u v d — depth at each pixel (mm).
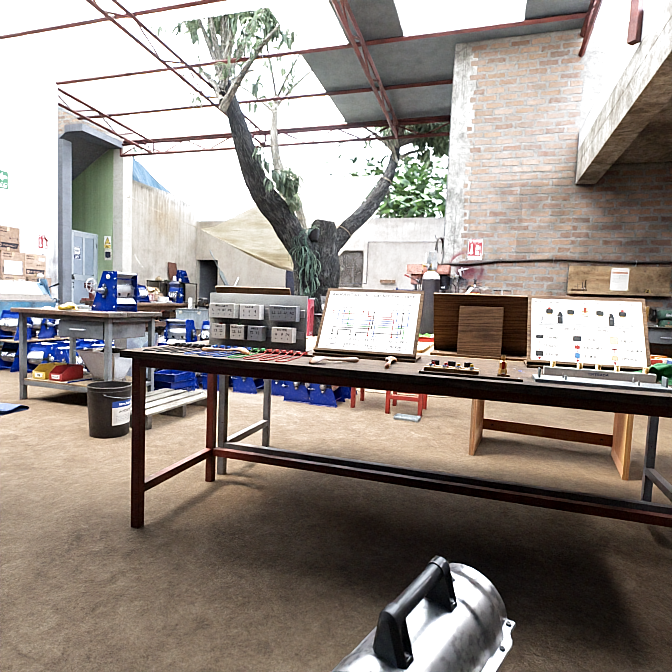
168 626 1463
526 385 1509
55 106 8611
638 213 6251
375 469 2448
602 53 6275
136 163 12573
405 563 1875
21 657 1316
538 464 3151
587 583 1788
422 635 976
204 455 2532
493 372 1700
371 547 1987
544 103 6516
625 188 6279
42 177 8450
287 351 2205
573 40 6369
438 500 2498
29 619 1469
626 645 1462
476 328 2253
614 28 6217
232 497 2430
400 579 1764
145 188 12683
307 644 1410
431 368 1662
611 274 6360
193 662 1323
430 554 1951
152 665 1306
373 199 11196
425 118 9232
